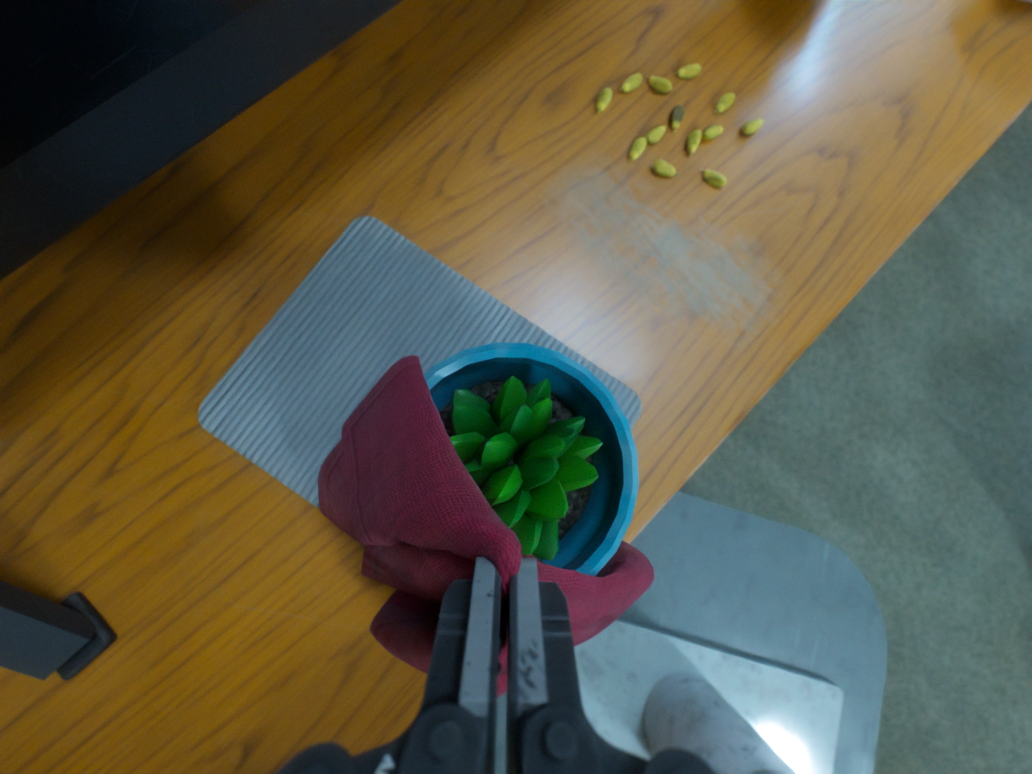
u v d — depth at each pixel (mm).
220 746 203
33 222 148
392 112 263
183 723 204
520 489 139
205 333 233
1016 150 988
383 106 264
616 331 252
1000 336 907
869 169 284
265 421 225
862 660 487
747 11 297
